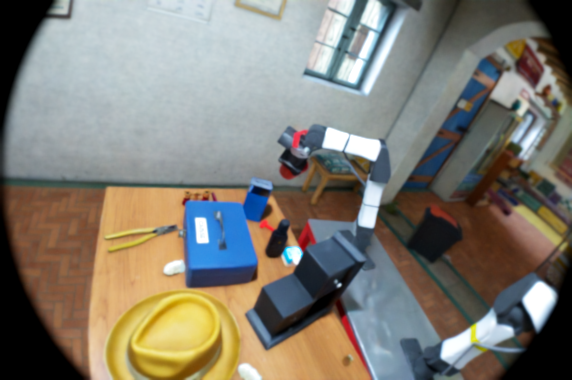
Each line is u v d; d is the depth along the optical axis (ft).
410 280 7.528
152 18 4.909
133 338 1.341
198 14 5.213
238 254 2.208
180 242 2.441
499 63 10.306
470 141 12.549
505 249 11.465
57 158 5.658
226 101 6.680
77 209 5.554
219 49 5.845
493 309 1.596
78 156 5.871
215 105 6.624
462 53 7.552
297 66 6.884
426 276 7.917
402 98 9.217
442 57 8.150
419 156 9.856
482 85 10.861
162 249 2.304
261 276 2.445
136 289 1.910
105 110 5.562
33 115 4.863
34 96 4.666
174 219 2.649
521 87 12.375
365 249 3.503
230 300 2.134
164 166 7.056
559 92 15.329
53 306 3.707
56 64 4.564
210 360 1.571
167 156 6.917
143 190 2.825
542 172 19.717
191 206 2.486
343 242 2.120
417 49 8.128
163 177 7.246
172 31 5.219
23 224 4.601
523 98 13.125
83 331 3.650
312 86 7.442
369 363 2.157
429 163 12.867
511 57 10.463
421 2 7.078
